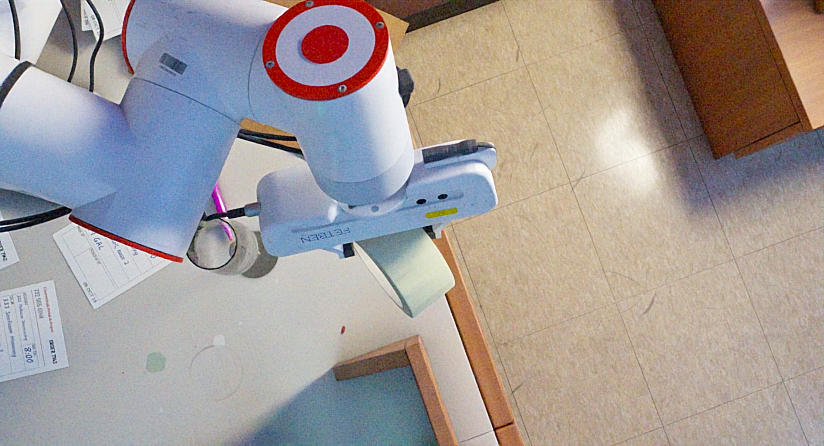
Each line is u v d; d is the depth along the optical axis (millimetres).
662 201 1925
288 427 969
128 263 988
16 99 485
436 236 728
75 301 984
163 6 527
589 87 1953
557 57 1961
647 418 1872
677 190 1927
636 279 1905
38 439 968
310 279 988
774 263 1910
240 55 507
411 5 1809
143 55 534
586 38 1965
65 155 495
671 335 1892
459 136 1940
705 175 1931
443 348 979
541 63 1959
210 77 520
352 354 978
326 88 474
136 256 989
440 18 1954
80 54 1016
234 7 521
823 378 1882
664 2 1906
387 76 494
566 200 1925
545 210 1922
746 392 1879
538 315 1897
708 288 1903
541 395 1878
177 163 517
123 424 969
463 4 1914
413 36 1966
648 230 1917
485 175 633
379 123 515
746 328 1894
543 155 1936
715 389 1879
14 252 990
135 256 989
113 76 1013
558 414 1873
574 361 1886
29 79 496
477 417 971
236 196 998
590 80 1955
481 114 1946
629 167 1933
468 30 1967
